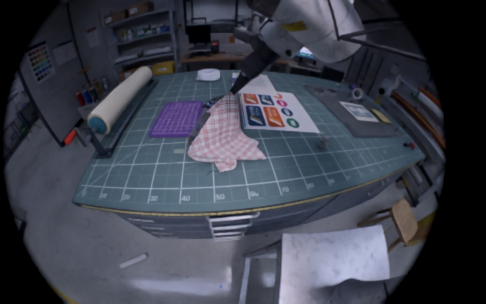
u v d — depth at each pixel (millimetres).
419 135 898
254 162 491
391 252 678
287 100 819
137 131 604
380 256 229
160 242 1013
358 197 773
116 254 869
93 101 2046
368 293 113
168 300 680
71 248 764
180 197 399
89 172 435
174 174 453
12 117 1573
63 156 1604
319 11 88
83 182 401
